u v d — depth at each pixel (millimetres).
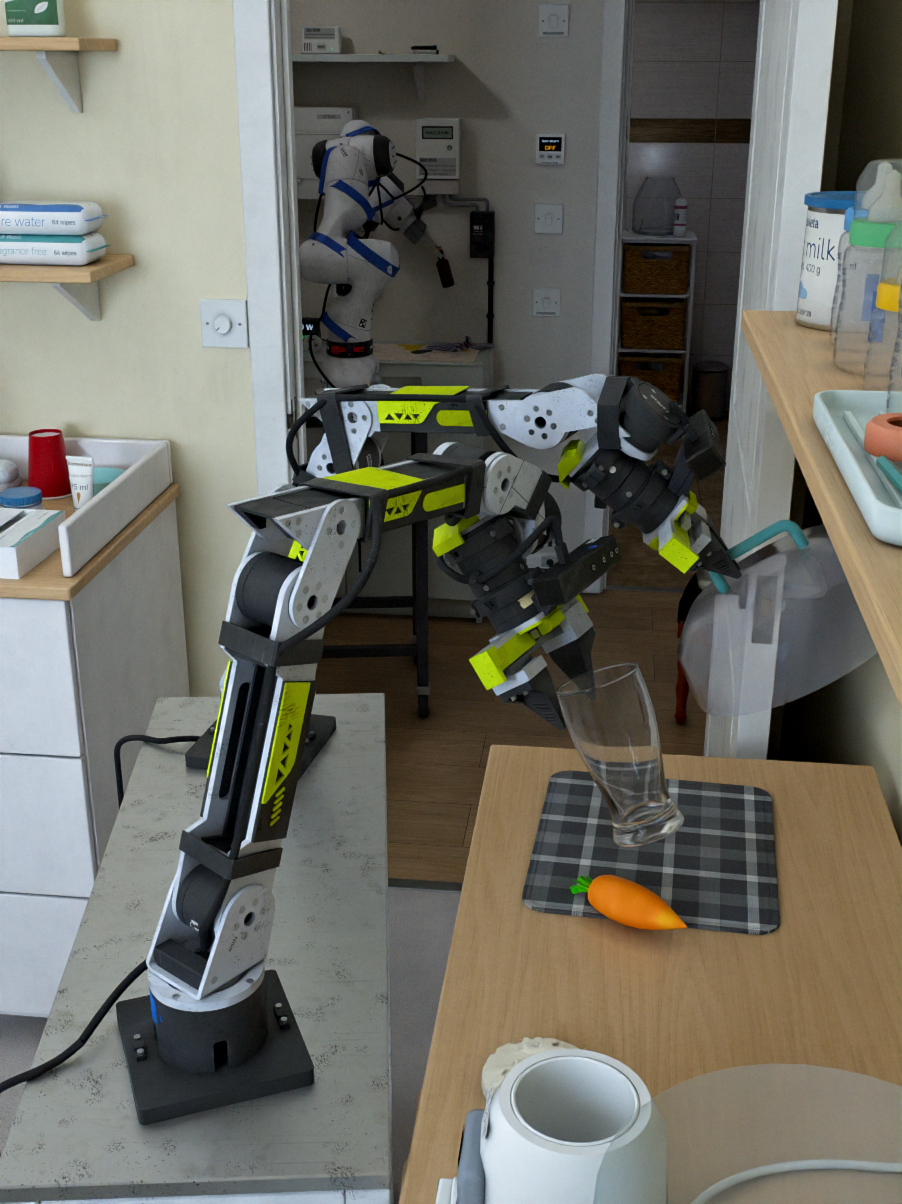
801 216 1540
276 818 1112
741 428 2155
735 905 1380
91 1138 1073
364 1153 1058
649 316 6539
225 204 2445
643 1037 1199
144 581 2477
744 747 1782
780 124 1648
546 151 4097
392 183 3938
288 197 2470
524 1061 985
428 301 4313
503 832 1516
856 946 1322
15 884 2326
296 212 2493
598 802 1571
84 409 2614
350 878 1413
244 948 1119
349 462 1457
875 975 1280
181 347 2548
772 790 1604
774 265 1602
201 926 1093
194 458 2623
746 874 1432
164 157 2428
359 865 1436
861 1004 1241
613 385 1333
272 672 1062
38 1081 1133
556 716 1268
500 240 4220
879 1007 1237
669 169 6580
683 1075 1154
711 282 6744
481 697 3838
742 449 2090
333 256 3408
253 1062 1132
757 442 1714
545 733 3633
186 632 2758
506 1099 949
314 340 4185
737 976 1279
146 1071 1122
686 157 6552
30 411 2628
